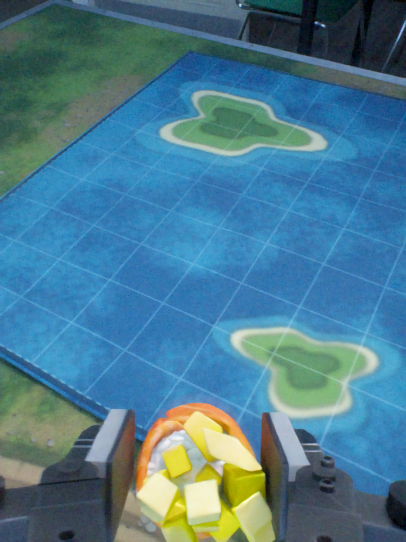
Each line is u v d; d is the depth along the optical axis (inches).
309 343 13.04
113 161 18.73
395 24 111.47
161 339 13.19
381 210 16.53
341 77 22.98
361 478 10.66
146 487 4.78
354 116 20.49
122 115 20.81
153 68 23.99
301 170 18.10
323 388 12.15
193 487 4.85
